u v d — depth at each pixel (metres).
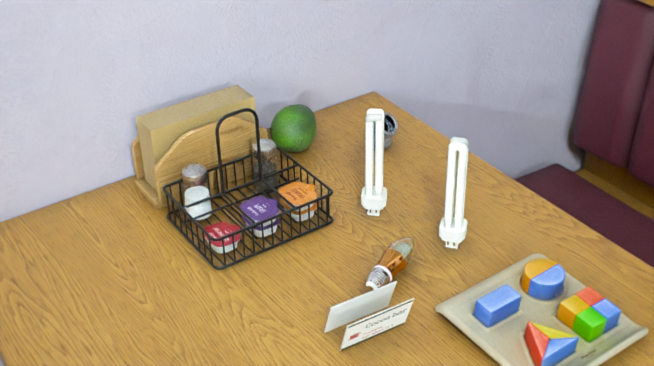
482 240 1.253
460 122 1.792
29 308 1.159
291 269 1.211
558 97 1.932
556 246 1.238
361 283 1.184
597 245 1.238
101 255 1.245
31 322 1.137
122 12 1.282
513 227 1.275
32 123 1.281
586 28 1.881
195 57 1.383
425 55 1.655
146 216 1.317
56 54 1.255
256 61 1.450
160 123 1.294
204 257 1.228
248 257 1.226
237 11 1.388
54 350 1.096
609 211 1.811
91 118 1.330
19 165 1.299
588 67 1.871
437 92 1.716
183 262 1.228
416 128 1.502
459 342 1.091
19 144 1.285
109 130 1.356
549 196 1.857
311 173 1.304
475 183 1.367
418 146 1.456
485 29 1.713
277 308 1.148
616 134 1.856
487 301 1.086
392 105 1.567
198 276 1.203
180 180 1.297
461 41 1.691
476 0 1.665
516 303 1.097
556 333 1.049
